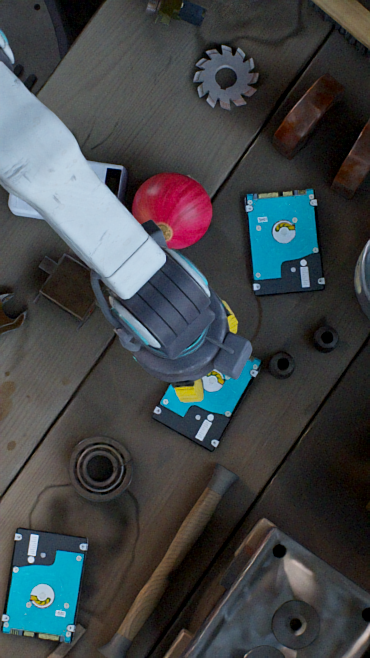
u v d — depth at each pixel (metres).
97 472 1.744
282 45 1.789
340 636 1.596
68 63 1.785
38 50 2.410
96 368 1.755
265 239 1.762
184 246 1.730
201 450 1.747
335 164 1.777
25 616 1.721
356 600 1.600
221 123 1.780
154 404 1.751
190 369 1.543
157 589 1.709
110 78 1.784
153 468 1.745
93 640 1.727
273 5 1.793
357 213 1.772
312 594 1.600
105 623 1.729
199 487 1.743
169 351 1.495
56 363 1.754
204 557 1.736
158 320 1.425
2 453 1.745
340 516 1.742
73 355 1.755
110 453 1.729
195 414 1.744
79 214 1.363
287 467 1.746
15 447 1.746
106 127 1.779
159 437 1.748
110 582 1.733
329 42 1.789
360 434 1.750
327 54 1.788
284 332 1.759
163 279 1.425
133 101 1.782
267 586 1.600
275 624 1.596
